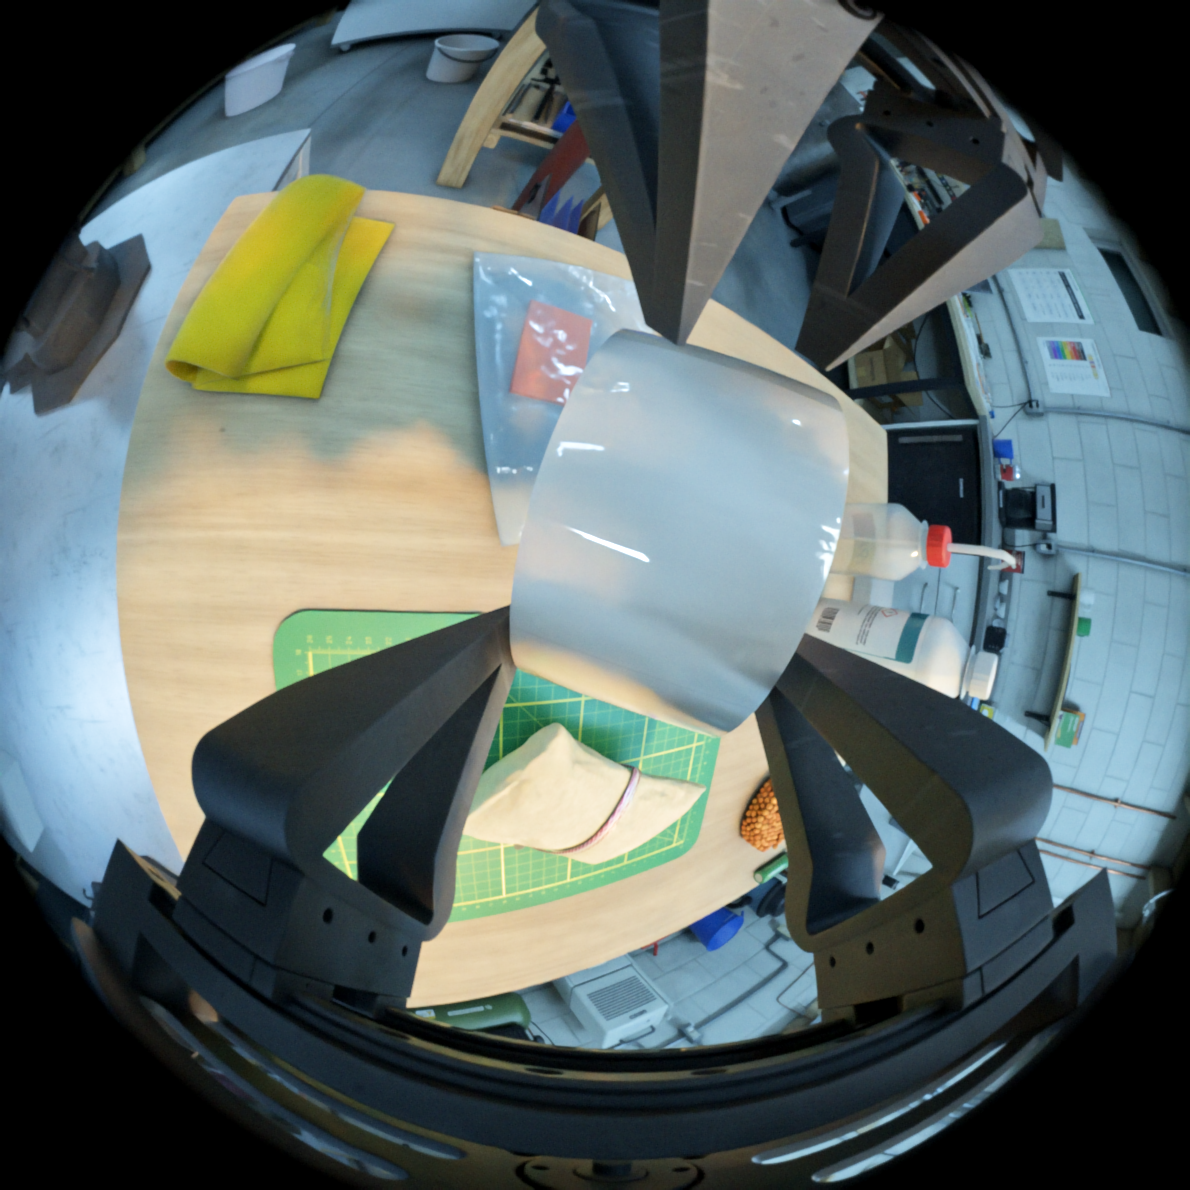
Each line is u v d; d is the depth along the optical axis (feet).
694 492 0.196
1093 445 2.435
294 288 0.369
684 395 0.205
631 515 0.202
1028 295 2.634
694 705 0.246
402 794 0.211
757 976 4.648
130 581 0.336
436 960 0.680
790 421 0.202
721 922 5.293
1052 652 3.423
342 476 0.528
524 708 0.727
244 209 0.275
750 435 0.198
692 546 0.199
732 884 1.242
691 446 0.198
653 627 0.218
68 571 0.395
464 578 0.652
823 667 0.199
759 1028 3.427
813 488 0.191
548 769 0.559
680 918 1.119
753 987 4.396
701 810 1.035
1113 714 2.121
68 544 0.386
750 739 1.106
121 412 0.455
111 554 0.518
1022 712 3.793
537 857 0.782
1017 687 3.949
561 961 0.880
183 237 0.357
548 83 1.744
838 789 0.207
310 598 0.526
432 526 0.614
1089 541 2.789
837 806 0.199
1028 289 2.568
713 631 0.210
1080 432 2.630
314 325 0.426
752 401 0.206
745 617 0.203
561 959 0.878
